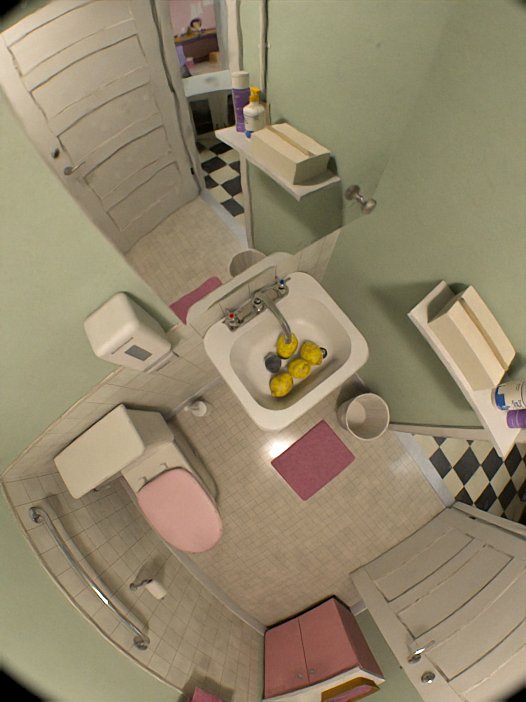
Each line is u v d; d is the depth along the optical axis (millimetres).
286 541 1361
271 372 933
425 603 698
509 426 478
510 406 436
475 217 395
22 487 611
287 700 367
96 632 353
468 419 784
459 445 1532
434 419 1017
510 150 230
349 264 939
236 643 812
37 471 742
